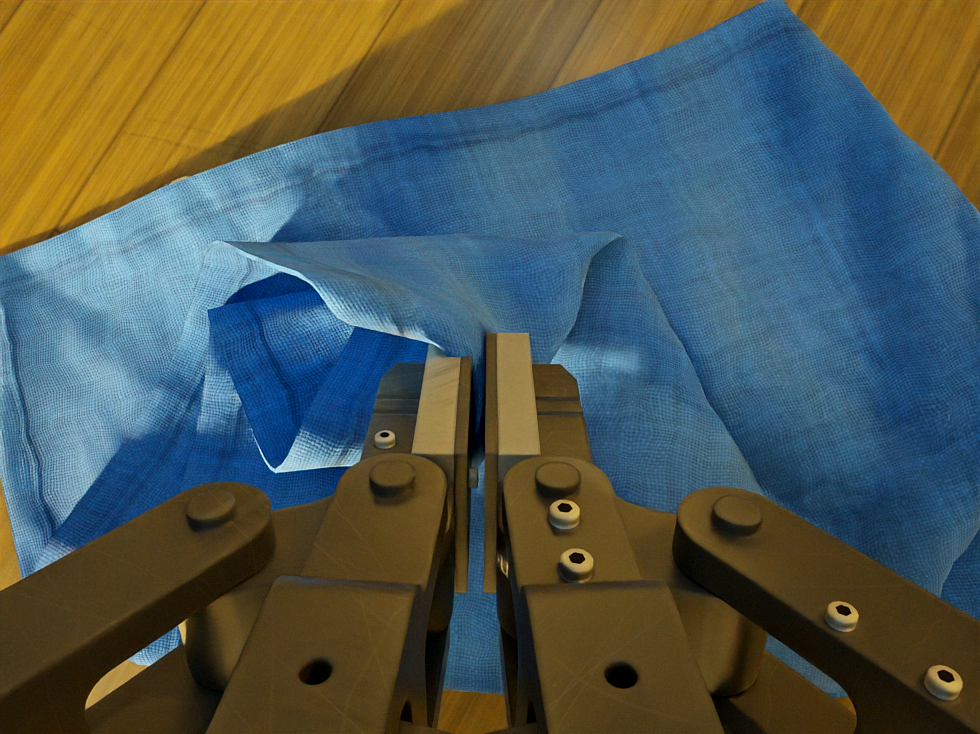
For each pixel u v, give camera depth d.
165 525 0.079
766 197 0.169
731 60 0.175
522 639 0.068
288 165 0.164
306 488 0.160
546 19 0.183
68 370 0.173
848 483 0.152
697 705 0.055
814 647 0.069
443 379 0.109
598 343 0.152
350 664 0.058
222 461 0.163
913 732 0.063
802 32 0.170
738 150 0.173
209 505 0.080
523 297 0.143
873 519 0.149
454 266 0.142
